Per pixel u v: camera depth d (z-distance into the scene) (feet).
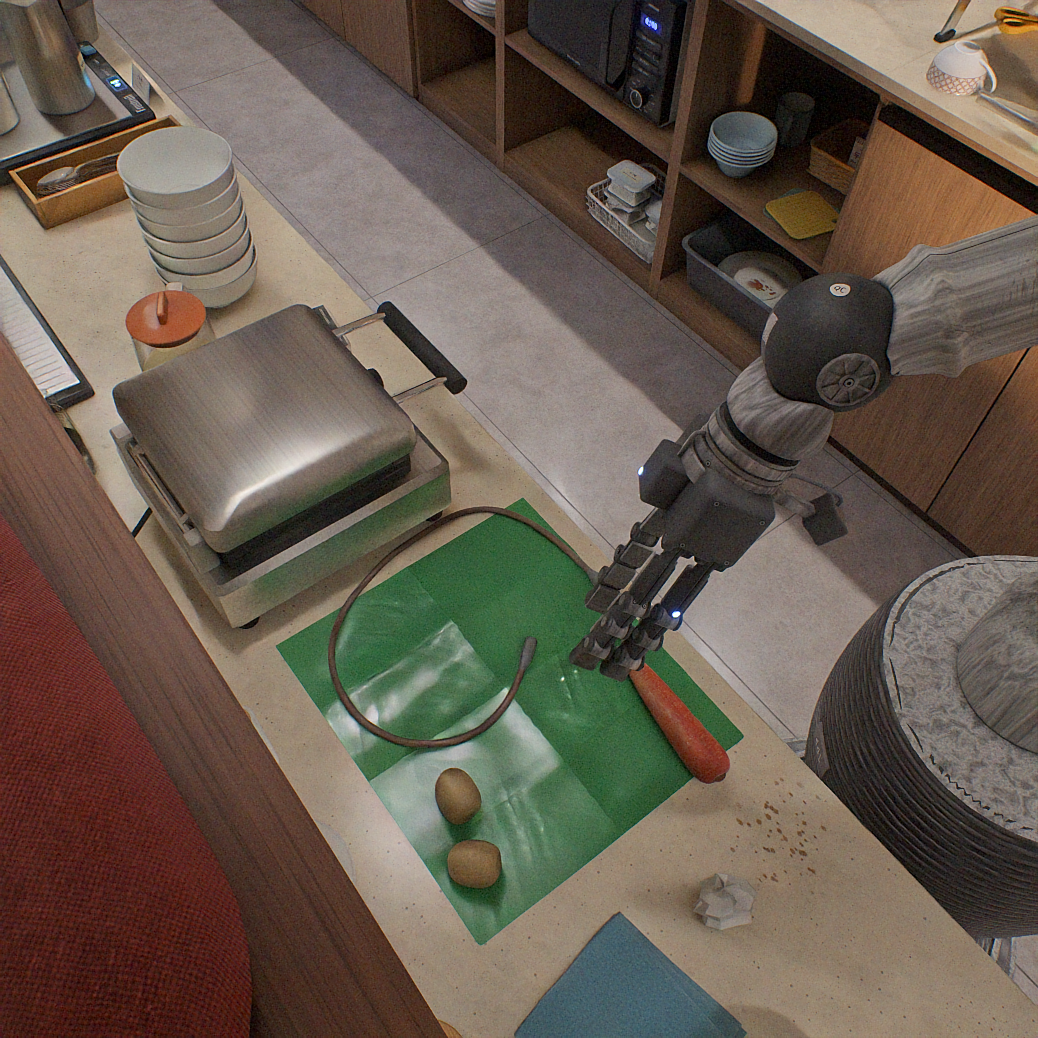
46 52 4.687
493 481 3.837
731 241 8.554
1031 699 3.006
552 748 3.180
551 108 9.549
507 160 9.566
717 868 2.980
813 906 2.922
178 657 1.114
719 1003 2.764
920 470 6.990
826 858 3.005
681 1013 2.727
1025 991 5.464
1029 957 5.566
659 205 8.769
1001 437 6.274
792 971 2.817
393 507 3.428
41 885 0.896
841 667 3.757
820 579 7.012
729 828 3.052
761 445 1.946
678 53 7.334
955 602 3.528
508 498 3.790
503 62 8.818
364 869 2.959
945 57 5.434
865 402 1.869
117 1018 0.835
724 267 8.503
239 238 4.109
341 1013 0.905
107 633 1.131
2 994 0.844
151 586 1.169
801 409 1.868
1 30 5.680
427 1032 0.897
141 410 3.210
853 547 7.180
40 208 4.581
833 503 2.151
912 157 5.803
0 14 4.577
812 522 2.148
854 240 6.453
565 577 3.576
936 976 2.819
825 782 3.811
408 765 3.146
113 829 0.933
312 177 9.660
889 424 7.014
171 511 3.172
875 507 7.400
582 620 3.472
